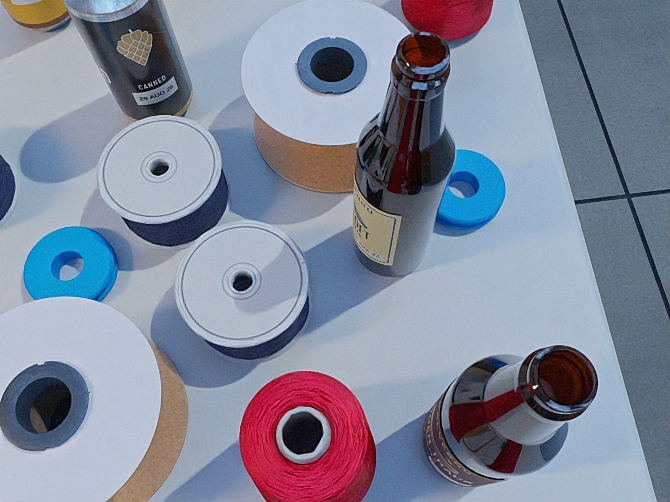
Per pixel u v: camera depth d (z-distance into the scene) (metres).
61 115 0.564
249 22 0.604
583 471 0.442
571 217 0.521
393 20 0.504
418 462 0.445
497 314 0.488
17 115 0.564
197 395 0.465
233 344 0.427
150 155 0.486
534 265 0.504
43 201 0.530
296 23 0.503
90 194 0.532
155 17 0.454
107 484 0.368
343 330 0.484
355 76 0.478
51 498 0.365
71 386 0.387
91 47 0.462
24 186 0.535
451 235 0.515
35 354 0.399
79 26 0.444
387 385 0.467
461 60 0.585
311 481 0.307
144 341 0.401
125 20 0.434
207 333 0.430
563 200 0.526
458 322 0.486
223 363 0.474
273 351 0.467
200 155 0.486
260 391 0.328
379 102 0.473
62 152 0.549
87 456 0.374
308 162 0.536
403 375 0.470
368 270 0.503
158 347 0.474
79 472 0.371
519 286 0.497
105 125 0.559
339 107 0.471
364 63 0.483
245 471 0.444
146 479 0.437
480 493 0.437
